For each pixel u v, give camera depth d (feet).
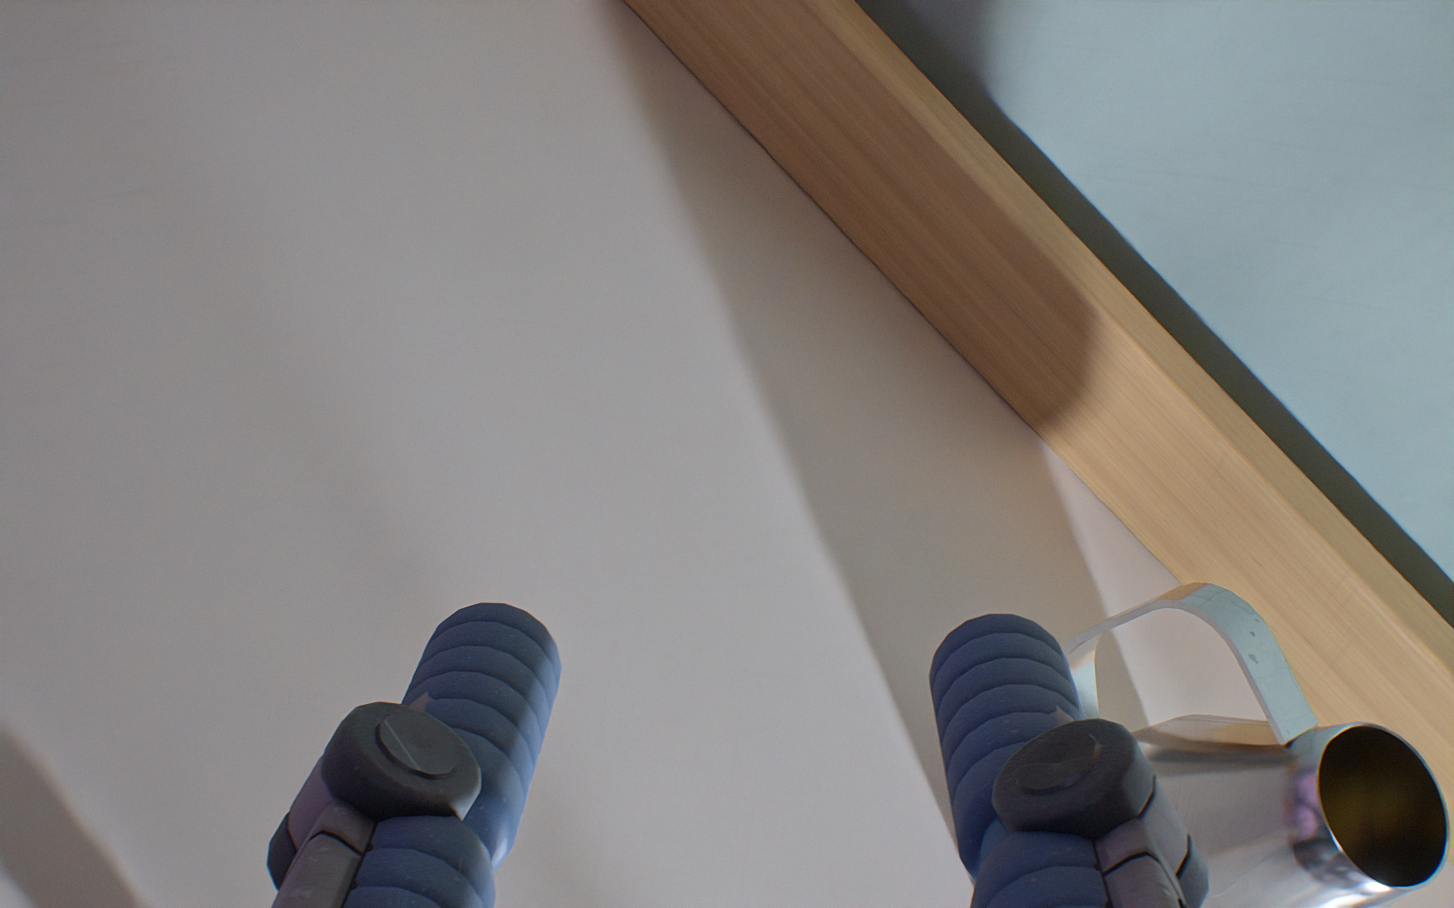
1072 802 0.596
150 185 1.806
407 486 1.806
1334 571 2.052
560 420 1.909
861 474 2.053
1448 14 1.765
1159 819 0.608
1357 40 1.829
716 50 2.112
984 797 0.634
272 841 0.635
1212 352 2.144
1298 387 2.106
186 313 1.773
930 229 2.089
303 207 1.870
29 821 1.546
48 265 1.731
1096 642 1.909
